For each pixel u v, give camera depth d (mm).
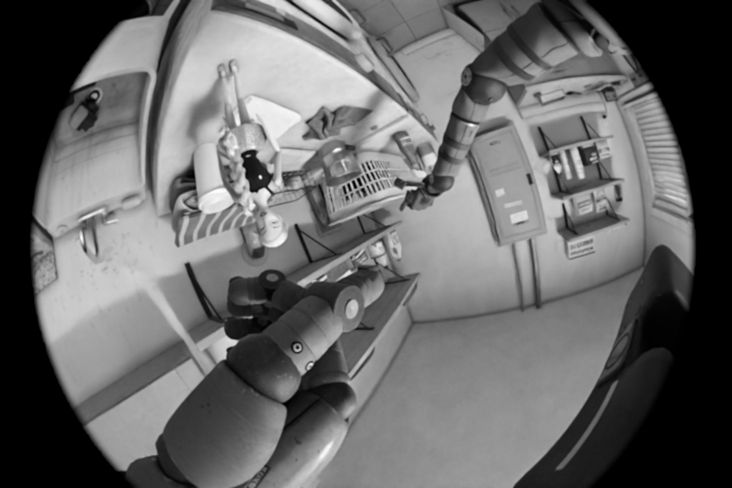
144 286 429
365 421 986
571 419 325
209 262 680
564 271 1076
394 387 1217
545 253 1146
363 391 1174
